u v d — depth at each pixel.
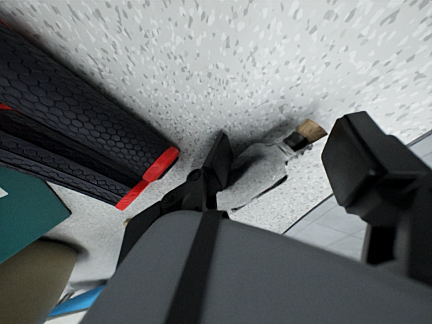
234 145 0.114
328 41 0.076
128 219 0.211
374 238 0.054
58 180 0.117
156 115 0.110
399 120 0.092
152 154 0.097
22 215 0.173
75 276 0.385
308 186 0.129
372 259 0.051
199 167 0.136
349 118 0.065
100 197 0.124
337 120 0.070
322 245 1.602
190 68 0.088
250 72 0.085
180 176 0.148
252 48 0.079
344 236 1.450
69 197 0.195
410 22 0.073
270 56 0.080
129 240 0.069
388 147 0.050
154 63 0.091
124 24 0.084
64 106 0.083
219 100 0.095
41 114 0.083
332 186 0.073
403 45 0.076
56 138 0.120
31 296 0.230
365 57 0.079
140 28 0.084
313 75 0.083
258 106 0.094
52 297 0.250
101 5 0.083
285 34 0.076
